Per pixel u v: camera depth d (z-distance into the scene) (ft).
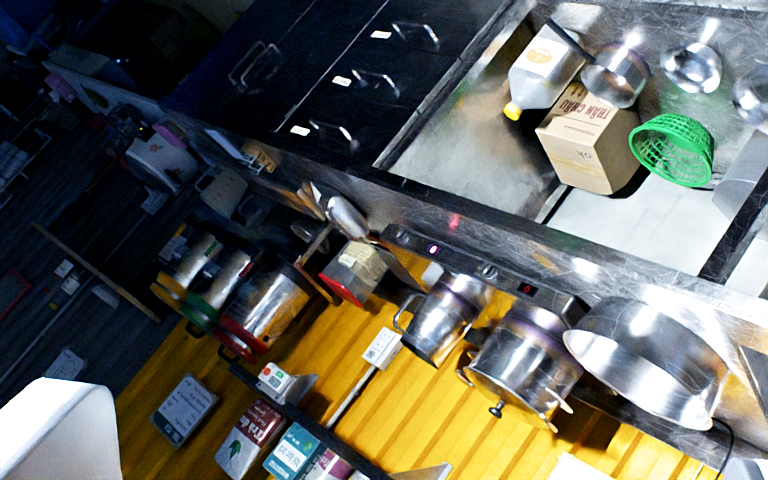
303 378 8.796
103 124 13.708
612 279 5.225
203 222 10.043
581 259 5.278
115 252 12.366
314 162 7.365
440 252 6.624
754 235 4.974
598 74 7.451
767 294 4.881
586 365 5.920
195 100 9.213
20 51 15.151
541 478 6.941
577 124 7.628
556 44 7.304
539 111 8.125
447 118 7.342
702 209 7.723
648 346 5.020
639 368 5.943
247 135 8.175
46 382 0.291
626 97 7.357
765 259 7.109
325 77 8.145
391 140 7.024
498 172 7.987
